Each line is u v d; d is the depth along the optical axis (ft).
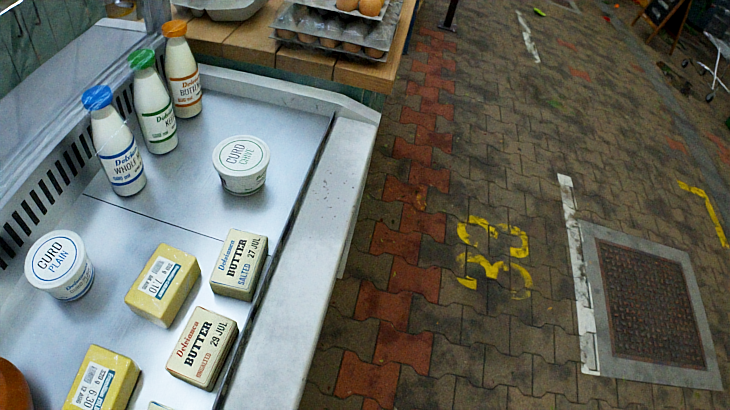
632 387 4.105
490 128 7.078
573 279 5.121
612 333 4.603
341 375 3.954
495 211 5.750
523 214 5.792
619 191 6.525
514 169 6.434
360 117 2.654
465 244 5.291
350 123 2.622
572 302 4.869
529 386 4.065
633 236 5.826
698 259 5.700
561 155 6.913
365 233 5.187
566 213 5.940
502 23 10.636
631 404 3.953
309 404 3.712
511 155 6.664
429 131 6.740
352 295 4.588
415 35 9.104
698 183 7.226
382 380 3.972
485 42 9.512
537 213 5.847
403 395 3.890
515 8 11.786
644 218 6.164
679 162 7.609
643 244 5.741
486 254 5.222
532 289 4.943
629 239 5.768
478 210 5.716
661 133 8.300
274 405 1.456
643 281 5.236
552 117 7.711
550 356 4.330
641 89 9.729
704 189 7.126
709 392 4.062
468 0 11.422
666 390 4.082
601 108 8.414
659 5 12.327
